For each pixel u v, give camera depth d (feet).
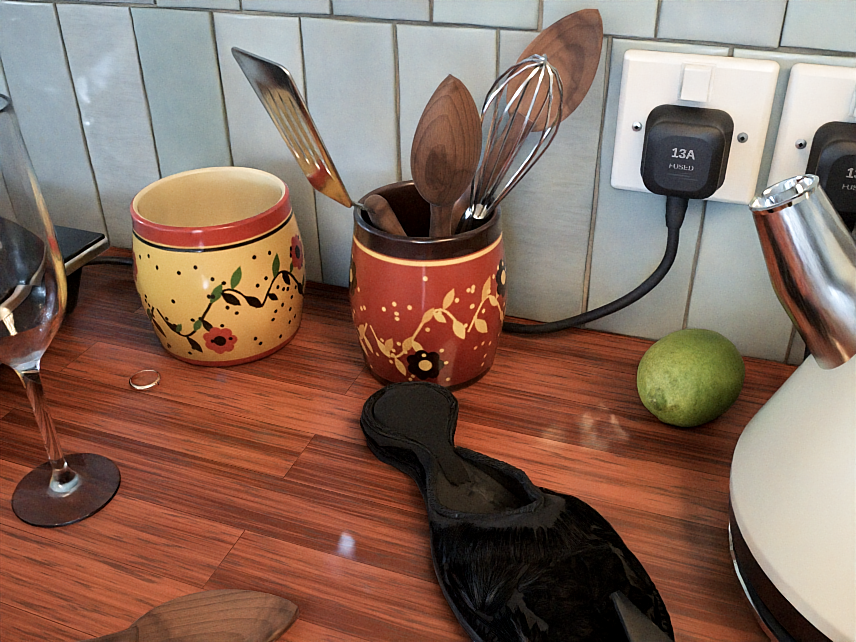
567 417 1.666
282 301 1.793
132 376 1.783
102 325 1.986
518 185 1.808
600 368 1.807
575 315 1.920
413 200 1.793
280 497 1.484
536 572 1.148
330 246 2.063
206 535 1.408
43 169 2.269
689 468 1.532
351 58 1.791
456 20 1.669
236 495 1.490
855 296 1.066
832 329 1.087
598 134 1.688
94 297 2.101
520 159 1.775
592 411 1.681
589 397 1.720
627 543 1.380
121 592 1.306
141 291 1.770
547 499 1.255
